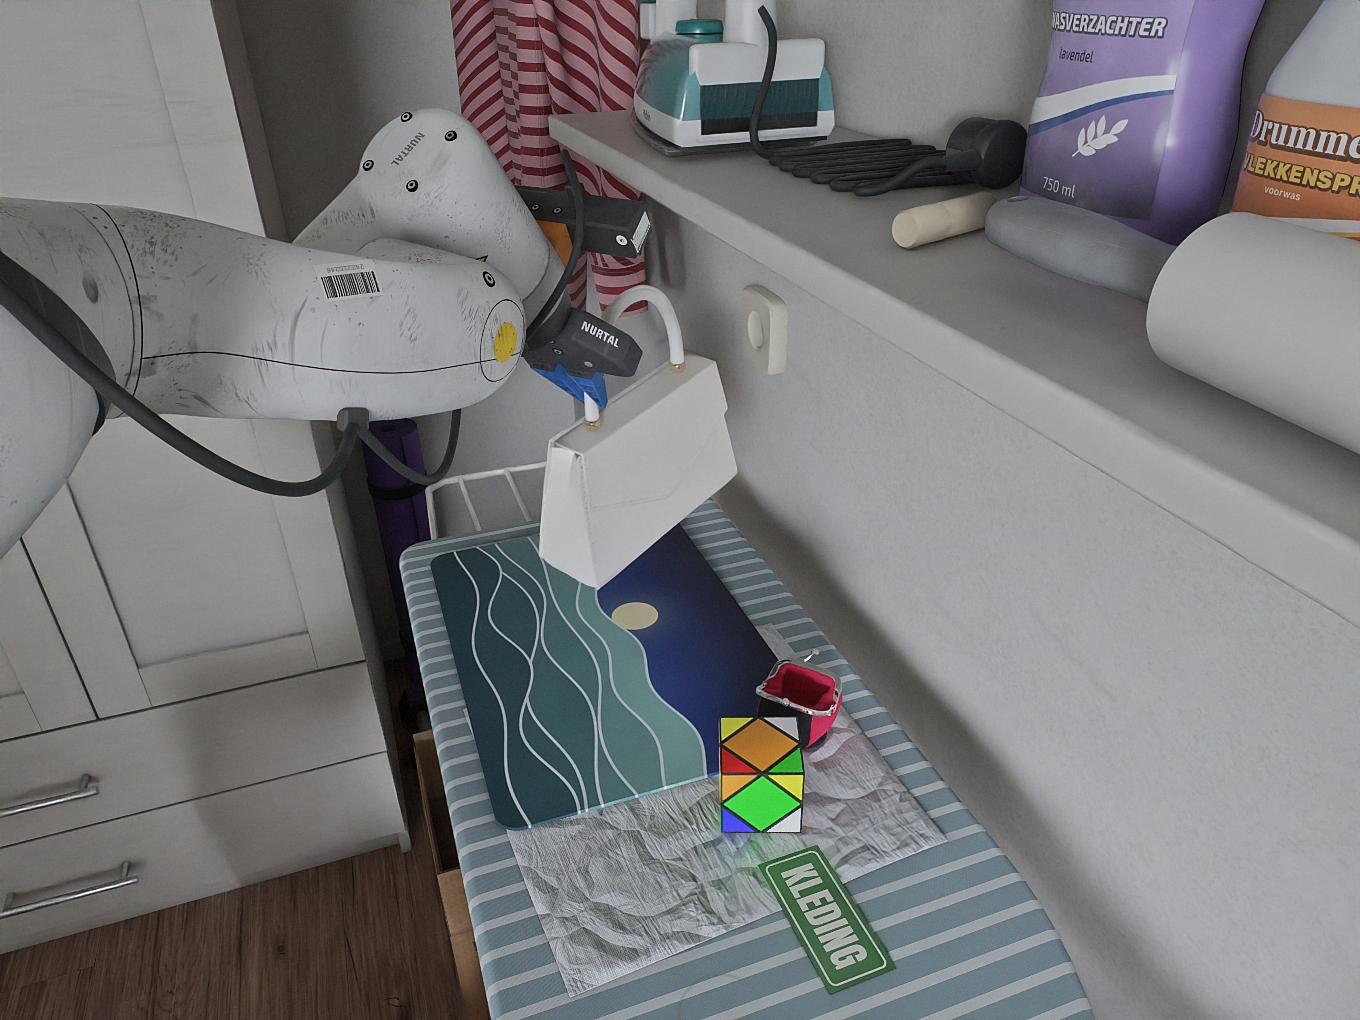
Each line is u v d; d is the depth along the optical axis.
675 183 0.622
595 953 0.588
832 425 0.942
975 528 0.745
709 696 0.787
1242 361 0.279
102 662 1.355
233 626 1.407
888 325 0.407
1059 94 0.445
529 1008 0.559
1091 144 0.429
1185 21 0.385
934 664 0.843
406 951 1.566
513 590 0.926
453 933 1.265
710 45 0.649
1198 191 0.415
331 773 1.580
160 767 1.465
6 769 1.381
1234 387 0.290
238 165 1.128
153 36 1.044
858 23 0.765
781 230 0.506
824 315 0.914
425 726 1.959
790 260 0.483
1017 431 0.674
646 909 0.615
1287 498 0.249
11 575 1.257
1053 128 0.450
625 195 1.101
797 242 0.483
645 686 0.799
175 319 0.374
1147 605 0.587
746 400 1.142
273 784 1.551
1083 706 0.663
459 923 1.258
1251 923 0.557
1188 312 0.294
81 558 1.278
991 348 0.348
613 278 1.144
